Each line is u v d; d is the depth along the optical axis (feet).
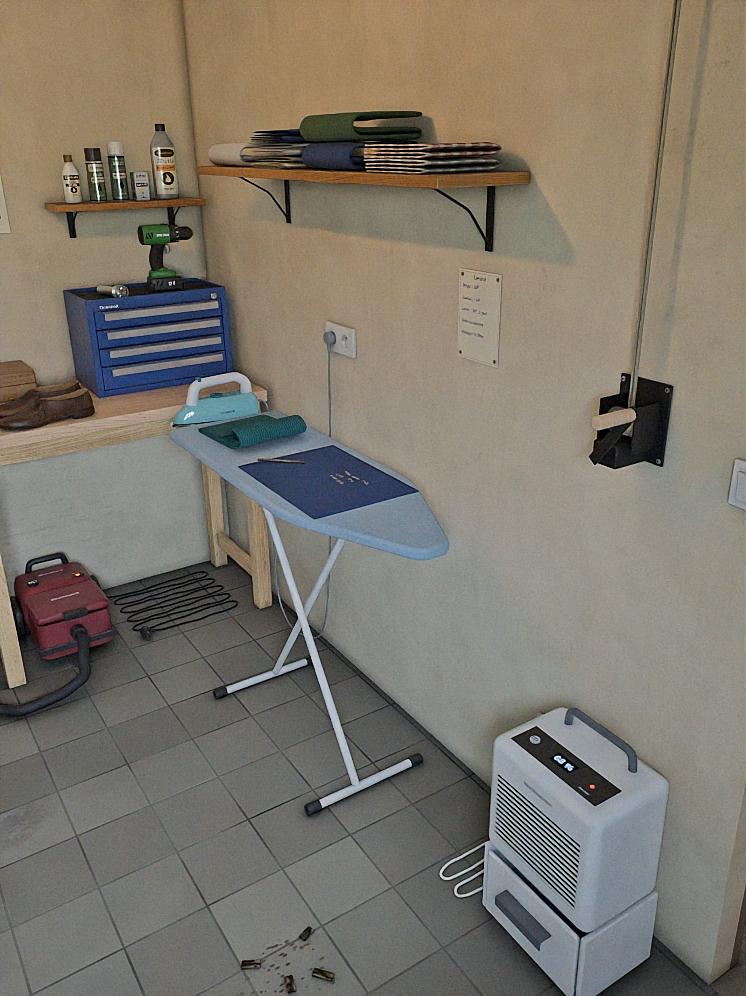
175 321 9.816
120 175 9.565
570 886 5.578
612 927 5.722
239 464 7.556
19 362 9.684
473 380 6.728
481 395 6.685
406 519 6.401
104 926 6.531
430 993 5.979
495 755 5.987
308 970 6.155
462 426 6.982
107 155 9.760
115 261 10.173
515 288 6.095
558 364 5.899
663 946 6.303
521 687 7.092
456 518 7.344
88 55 9.344
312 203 8.222
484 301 6.402
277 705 9.022
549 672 6.734
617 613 5.951
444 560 7.648
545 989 5.998
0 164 9.213
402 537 6.111
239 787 7.889
